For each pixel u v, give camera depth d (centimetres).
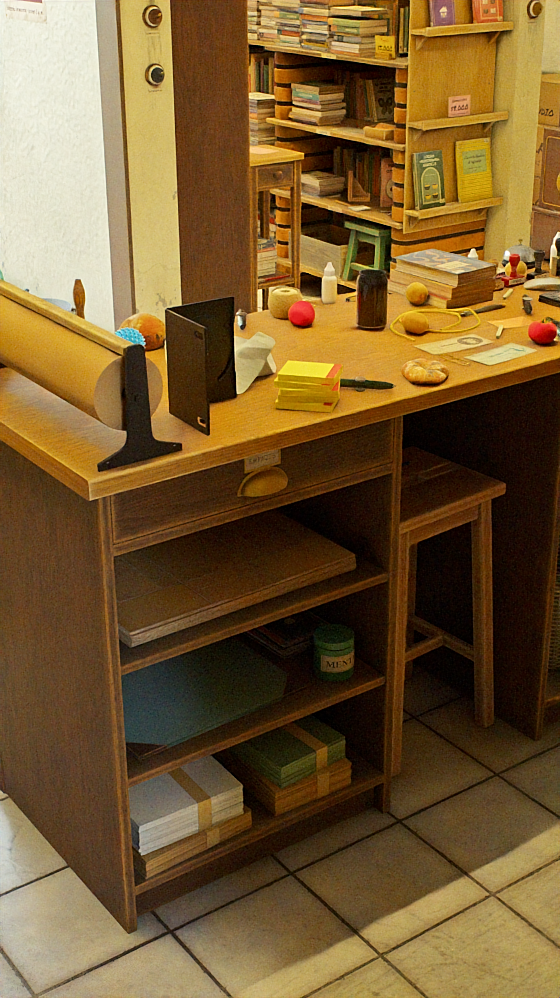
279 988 240.5
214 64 510.8
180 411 233.8
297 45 623.1
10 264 604.9
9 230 596.8
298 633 279.1
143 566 258.9
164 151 492.7
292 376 237.2
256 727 256.0
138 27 470.4
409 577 320.2
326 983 241.5
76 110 518.1
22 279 598.2
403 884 265.6
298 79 637.9
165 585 251.7
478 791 293.0
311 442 239.0
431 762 302.9
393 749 294.6
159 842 254.0
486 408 295.7
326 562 260.2
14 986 241.4
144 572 256.6
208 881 265.7
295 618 285.0
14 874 269.1
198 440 225.7
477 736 312.2
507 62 582.9
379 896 262.4
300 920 256.4
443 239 605.7
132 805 255.3
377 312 280.3
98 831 252.8
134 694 265.4
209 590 249.7
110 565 222.1
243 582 252.6
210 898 262.2
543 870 269.1
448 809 287.3
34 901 261.8
